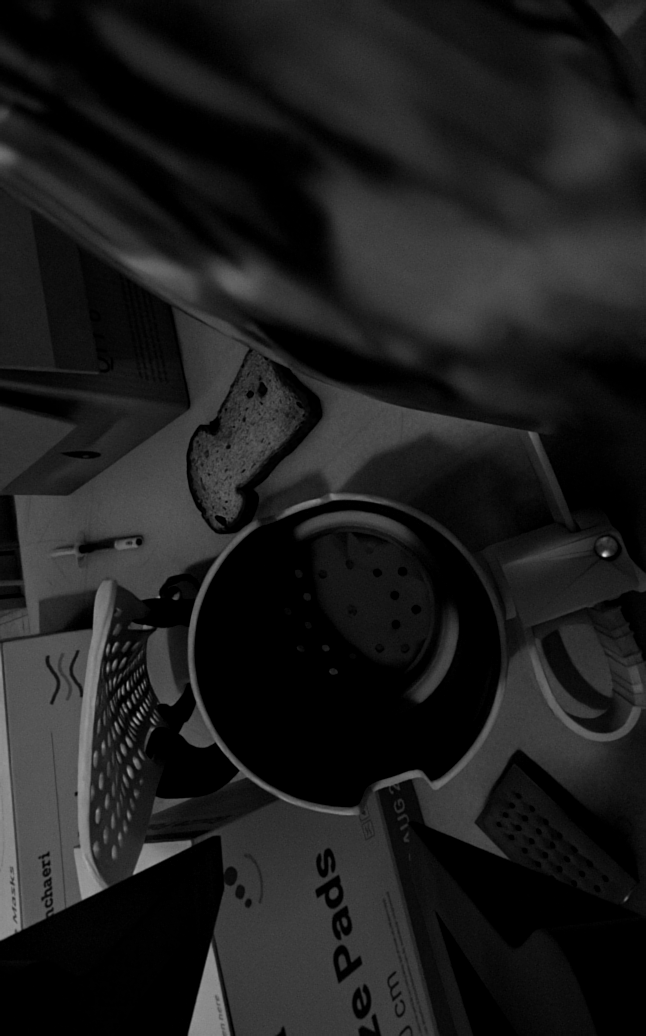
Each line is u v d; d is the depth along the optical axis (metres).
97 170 0.061
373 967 0.233
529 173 0.076
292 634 0.276
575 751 0.236
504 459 0.256
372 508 0.226
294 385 0.322
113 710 0.256
